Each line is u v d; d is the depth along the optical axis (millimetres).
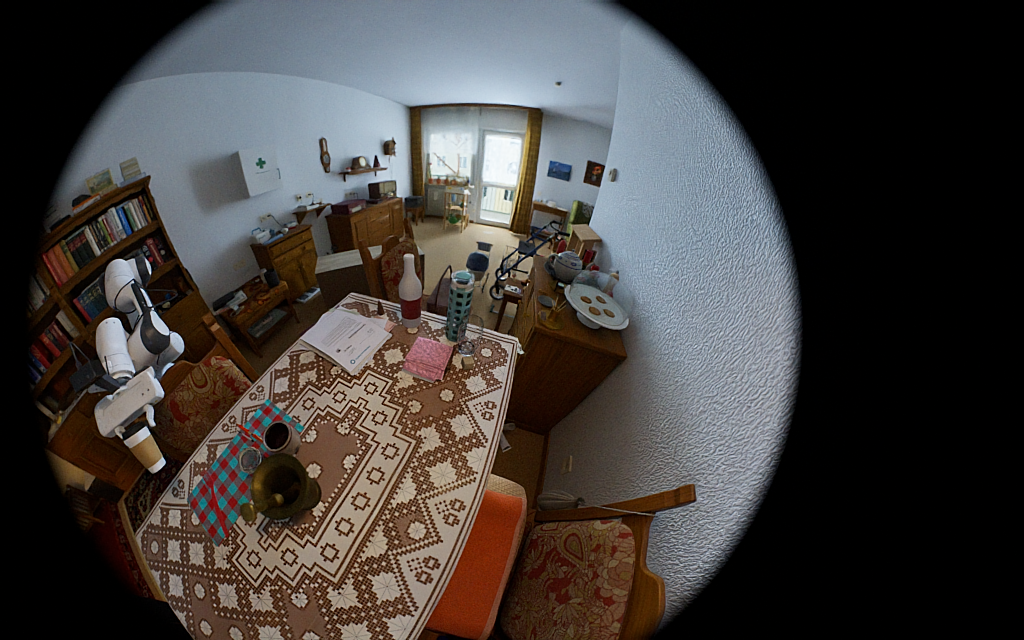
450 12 497
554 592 217
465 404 584
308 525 344
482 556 406
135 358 281
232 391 592
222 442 462
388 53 1066
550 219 3684
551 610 180
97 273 516
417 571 283
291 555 285
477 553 416
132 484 614
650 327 501
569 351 729
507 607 281
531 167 2986
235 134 1096
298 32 536
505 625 229
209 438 459
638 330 571
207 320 531
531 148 2745
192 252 1237
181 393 431
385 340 760
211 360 532
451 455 480
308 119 1636
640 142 478
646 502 213
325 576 263
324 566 279
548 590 234
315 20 462
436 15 538
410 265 658
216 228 1368
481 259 2087
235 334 1736
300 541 313
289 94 1270
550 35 508
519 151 3120
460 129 3299
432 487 423
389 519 370
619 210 779
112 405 182
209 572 191
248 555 259
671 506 157
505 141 3082
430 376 639
